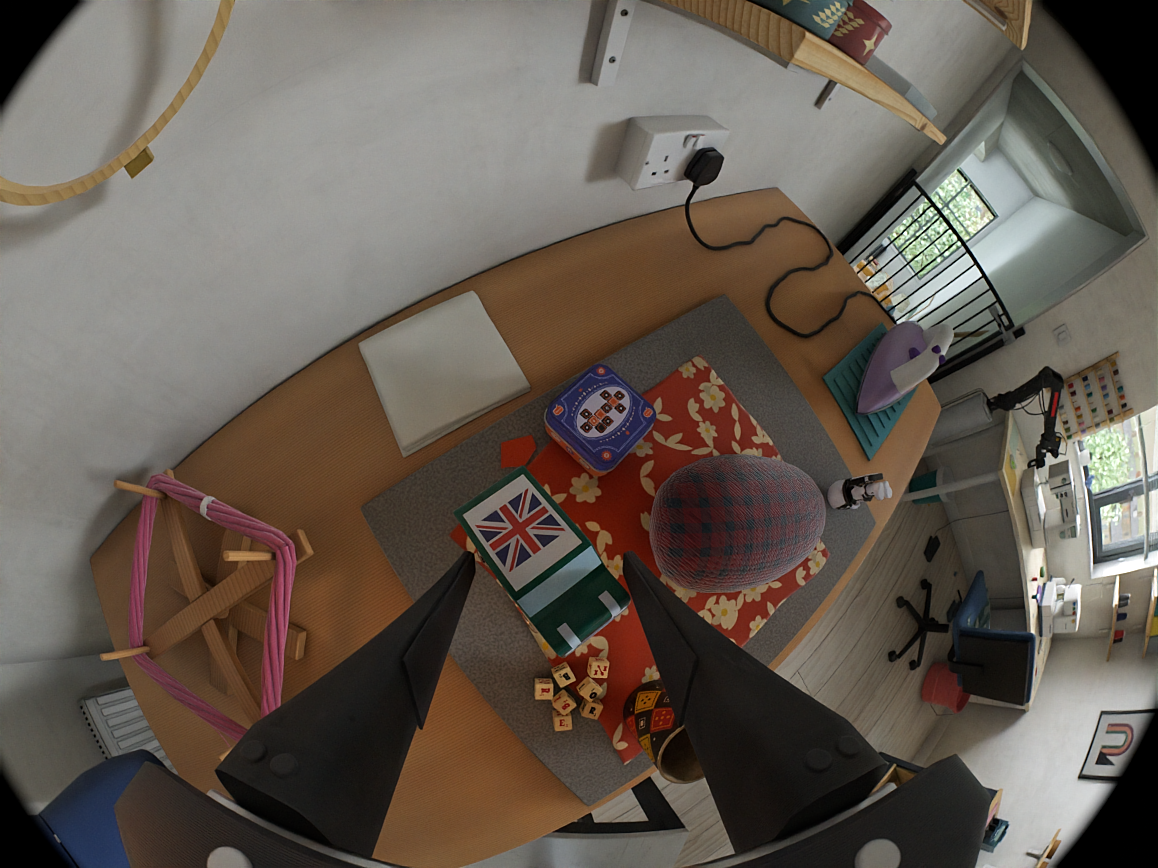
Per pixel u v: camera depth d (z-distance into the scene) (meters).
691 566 0.273
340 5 0.082
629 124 0.305
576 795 0.264
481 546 0.128
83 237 0.069
